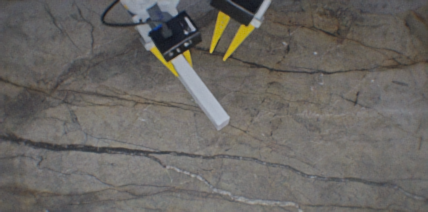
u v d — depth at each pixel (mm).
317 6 1172
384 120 1122
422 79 1139
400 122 1121
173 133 1118
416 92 1134
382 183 1096
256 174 1101
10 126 1122
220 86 1138
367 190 1094
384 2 1173
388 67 1144
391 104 1129
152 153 1110
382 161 1105
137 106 1130
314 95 1133
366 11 1169
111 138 1116
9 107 1130
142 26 778
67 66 1147
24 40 1159
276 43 1156
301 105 1129
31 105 1131
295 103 1130
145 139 1116
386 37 1158
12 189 1096
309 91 1135
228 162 1106
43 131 1120
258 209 1087
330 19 1166
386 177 1099
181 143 1114
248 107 1128
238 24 1165
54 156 1109
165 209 1088
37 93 1136
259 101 1131
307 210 1086
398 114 1124
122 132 1119
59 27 1165
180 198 1092
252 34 1160
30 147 1113
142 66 1147
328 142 1113
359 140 1114
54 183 1099
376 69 1144
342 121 1122
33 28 1164
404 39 1157
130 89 1137
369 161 1105
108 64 1148
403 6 1171
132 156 1109
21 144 1115
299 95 1133
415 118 1123
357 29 1161
